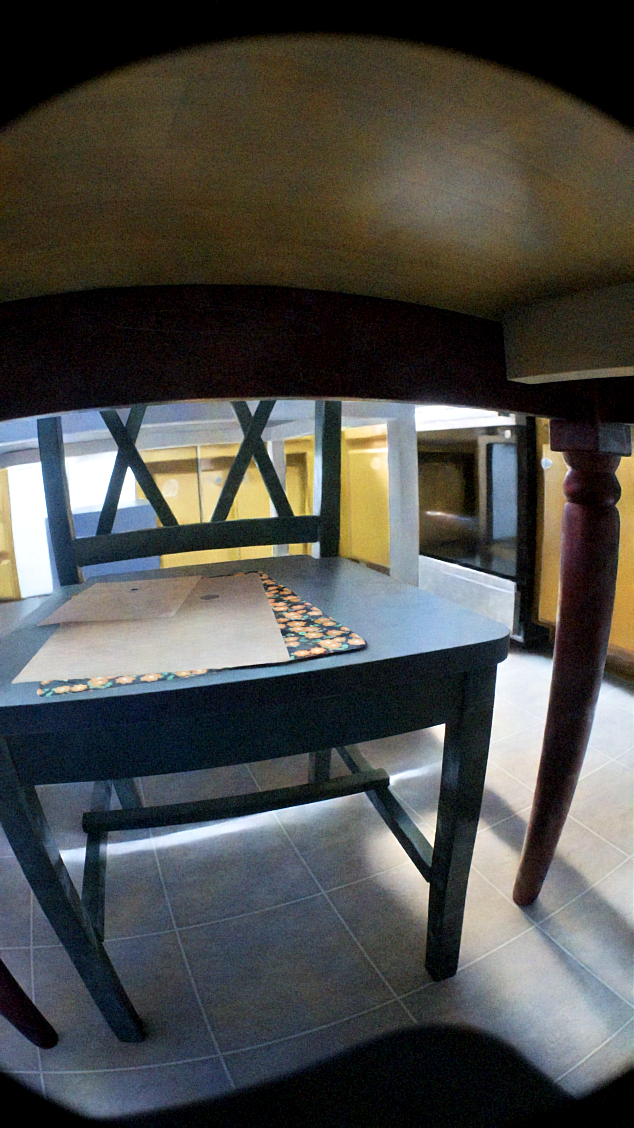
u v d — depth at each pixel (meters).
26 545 2.041
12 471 1.940
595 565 0.458
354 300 0.333
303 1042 0.414
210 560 2.505
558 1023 0.382
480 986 0.472
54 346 0.264
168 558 2.420
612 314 0.259
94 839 0.534
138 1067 0.354
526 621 1.540
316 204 0.189
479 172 0.148
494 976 0.483
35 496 2.011
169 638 0.409
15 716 0.291
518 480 1.409
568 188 0.144
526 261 0.242
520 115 0.099
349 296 0.331
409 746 1.086
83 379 0.278
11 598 2.071
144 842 0.785
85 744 0.335
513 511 1.443
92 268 0.231
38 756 0.326
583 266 0.231
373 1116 0.069
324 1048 0.404
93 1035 0.388
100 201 0.157
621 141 0.095
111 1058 0.359
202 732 0.358
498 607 1.573
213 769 1.024
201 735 0.358
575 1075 0.296
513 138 0.116
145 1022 0.426
